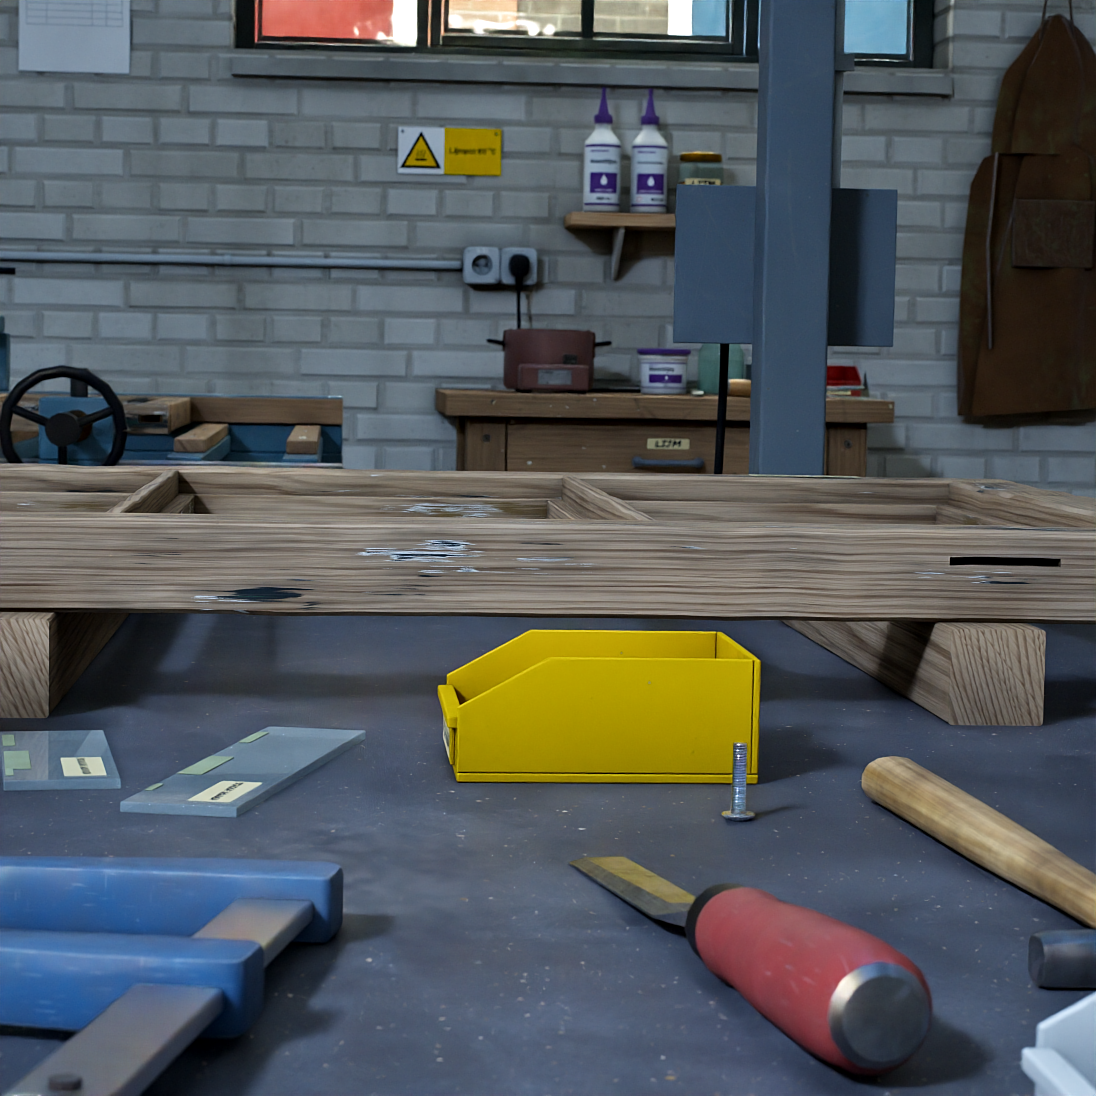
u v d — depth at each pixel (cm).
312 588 121.6
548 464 463.6
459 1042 63.8
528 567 122.4
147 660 140.6
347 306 505.3
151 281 502.1
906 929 77.5
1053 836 93.3
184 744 111.0
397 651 147.1
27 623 117.7
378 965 71.7
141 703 123.6
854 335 199.1
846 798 100.6
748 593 123.3
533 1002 67.9
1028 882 81.5
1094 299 510.1
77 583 120.7
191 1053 62.4
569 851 88.7
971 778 106.0
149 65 498.8
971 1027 66.2
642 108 507.3
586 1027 65.5
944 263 514.3
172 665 138.6
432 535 121.9
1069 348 509.0
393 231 504.8
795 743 114.7
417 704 125.1
